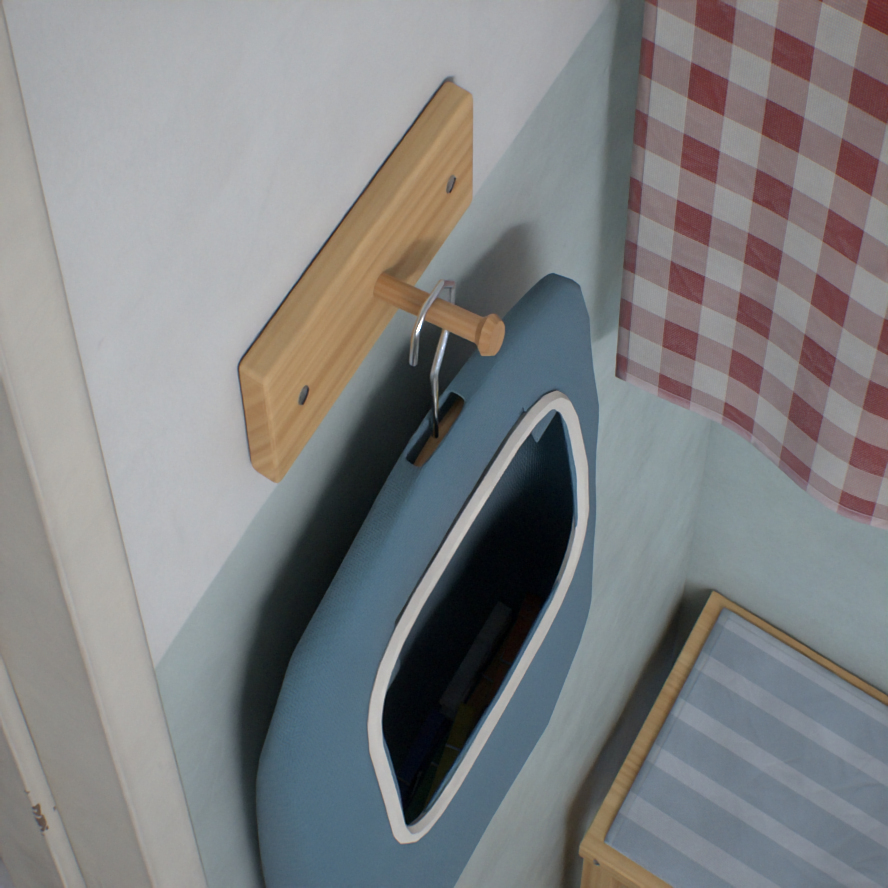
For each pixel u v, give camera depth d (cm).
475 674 108.1
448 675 108.1
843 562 160.8
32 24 49.3
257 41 61.3
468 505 82.8
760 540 166.2
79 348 58.2
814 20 83.5
